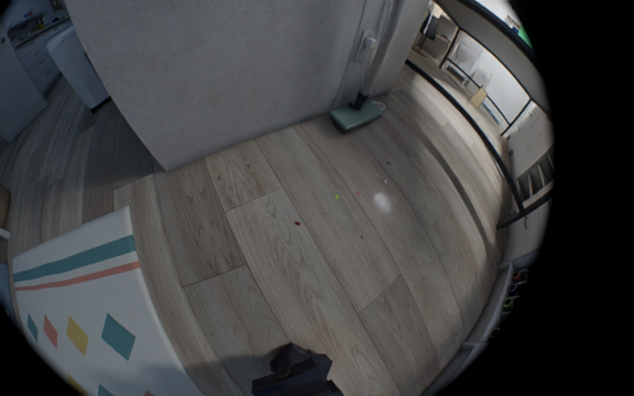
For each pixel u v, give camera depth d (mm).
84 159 556
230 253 401
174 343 251
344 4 302
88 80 589
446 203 437
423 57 1453
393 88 839
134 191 486
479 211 385
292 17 303
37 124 779
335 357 228
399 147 585
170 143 445
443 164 537
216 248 407
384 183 501
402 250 375
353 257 384
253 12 268
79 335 167
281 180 514
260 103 484
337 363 215
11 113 557
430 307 246
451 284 264
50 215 394
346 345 245
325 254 395
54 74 1193
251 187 502
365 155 563
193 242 413
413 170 525
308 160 552
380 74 631
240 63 356
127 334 233
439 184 485
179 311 307
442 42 1374
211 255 397
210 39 283
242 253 402
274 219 451
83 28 138
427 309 246
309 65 440
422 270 326
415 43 1765
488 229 322
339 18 336
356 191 489
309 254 397
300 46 377
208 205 471
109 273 328
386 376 142
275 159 554
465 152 579
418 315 245
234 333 285
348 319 290
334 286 346
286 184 507
